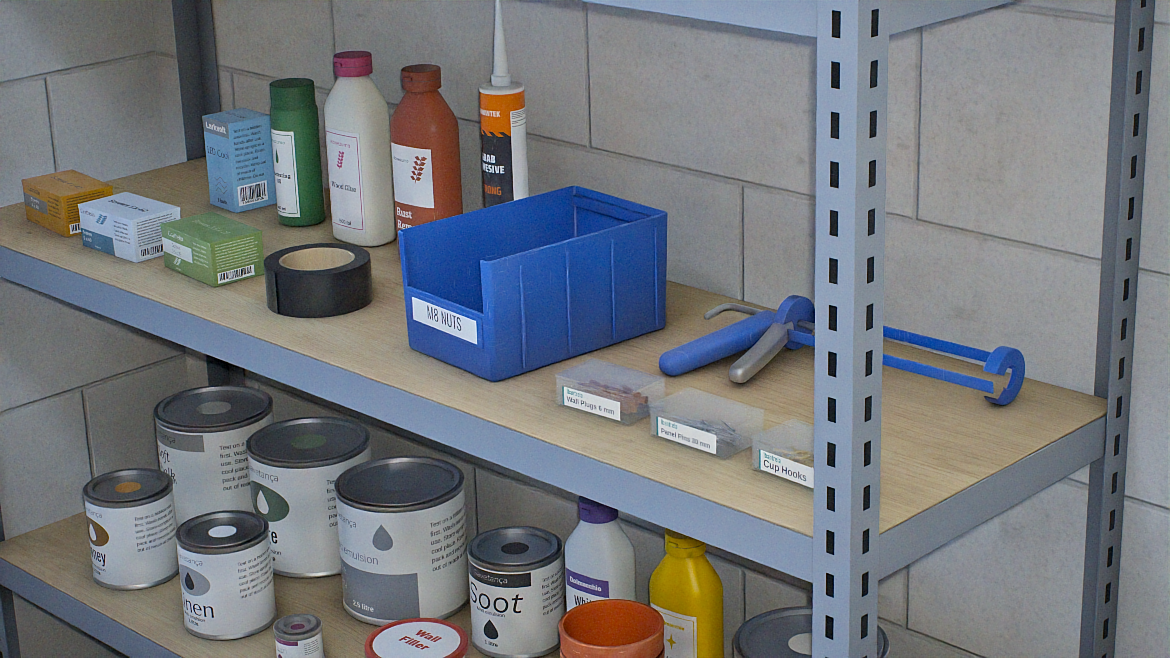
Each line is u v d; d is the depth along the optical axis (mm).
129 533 2618
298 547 2648
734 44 2174
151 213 2447
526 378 2048
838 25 1535
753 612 2376
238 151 2605
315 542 2646
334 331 2195
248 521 2549
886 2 1541
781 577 2330
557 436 1907
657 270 2139
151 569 2644
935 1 1589
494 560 2416
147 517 2621
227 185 2624
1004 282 2011
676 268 2320
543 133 2415
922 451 1850
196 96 2866
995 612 2125
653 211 2147
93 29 2857
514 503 2631
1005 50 1942
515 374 2052
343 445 2668
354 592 2540
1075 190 1927
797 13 1563
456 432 1988
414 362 2100
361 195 2448
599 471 1857
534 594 2420
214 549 2470
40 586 2685
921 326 2097
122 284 2366
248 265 2368
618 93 2313
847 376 1618
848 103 1547
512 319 2030
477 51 2459
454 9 2468
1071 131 1914
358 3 2591
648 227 2118
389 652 2294
